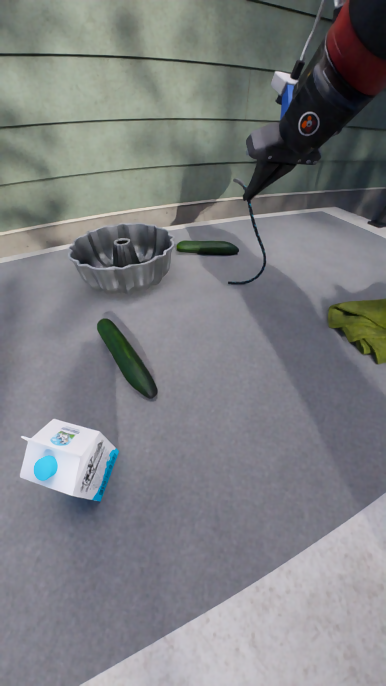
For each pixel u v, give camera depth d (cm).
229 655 16.2
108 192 82.9
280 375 36.0
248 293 51.6
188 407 32.3
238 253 66.6
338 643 16.4
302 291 52.7
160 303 49.1
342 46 16.9
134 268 43.7
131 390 34.2
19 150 64.3
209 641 16.8
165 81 66.1
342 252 68.6
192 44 61.8
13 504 23.4
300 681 15.1
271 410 31.7
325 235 78.4
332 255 66.8
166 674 15.5
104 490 24.5
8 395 33.3
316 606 18.0
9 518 22.4
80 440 20.3
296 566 20.1
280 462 26.8
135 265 42.8
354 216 96.9
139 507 23.6
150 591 18.8
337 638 16.6
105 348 40.2
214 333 42.8
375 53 15.8
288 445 28.2
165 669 15.7
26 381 35.1
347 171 117.8
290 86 25.8
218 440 28.9
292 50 71.2
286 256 65.6
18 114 58.6
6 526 21.9
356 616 17.4
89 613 17.7
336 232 80.9
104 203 84.9
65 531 21.9
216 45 63.8
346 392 33.3
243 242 72.4
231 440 28.9
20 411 31.4
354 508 23.0
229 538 21.6
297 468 26.2
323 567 19.9
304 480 25.2
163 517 23.0
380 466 25.9
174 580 19.4
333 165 111.9
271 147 27.3
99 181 79.3
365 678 15.0
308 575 19.5
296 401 32.6
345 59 17.3
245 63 69.4
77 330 43.1
